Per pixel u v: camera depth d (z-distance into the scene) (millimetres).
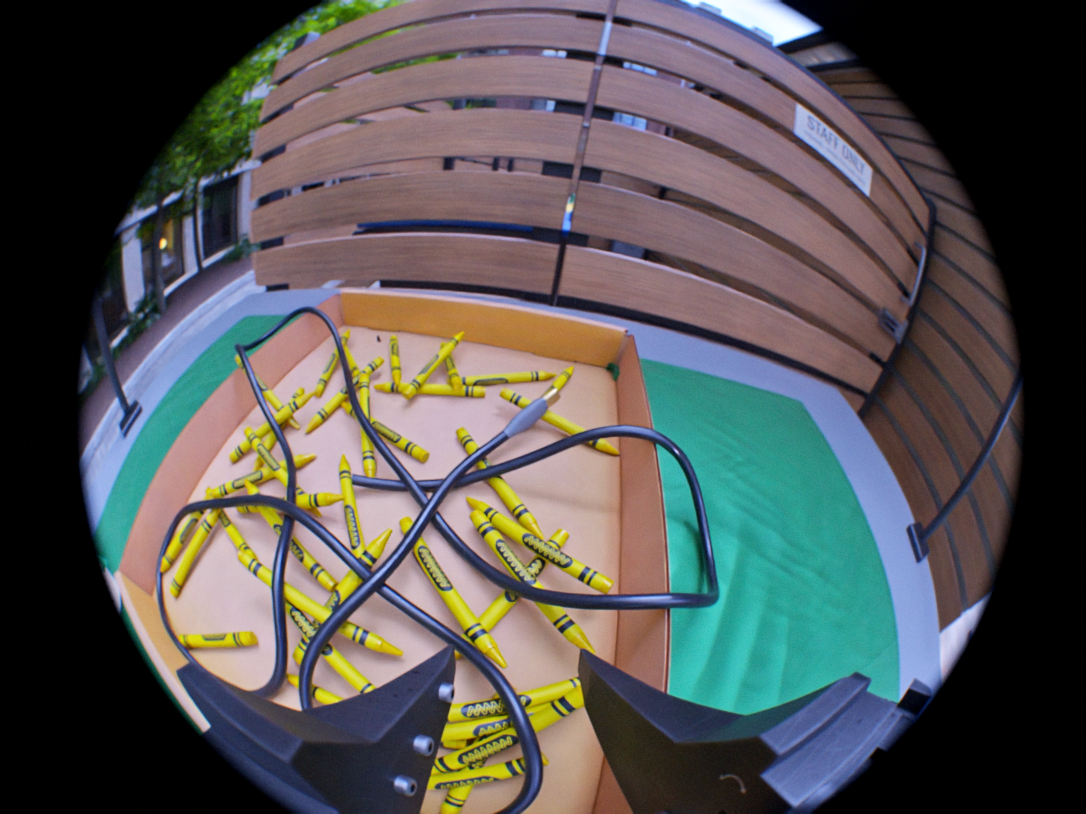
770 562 167
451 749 73
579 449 221
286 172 320
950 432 274
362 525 149
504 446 212
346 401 218
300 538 131
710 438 257
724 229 416
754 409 307
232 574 95
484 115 319
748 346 577
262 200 358
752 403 316
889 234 292
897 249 303
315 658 74
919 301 370
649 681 89
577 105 317
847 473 253
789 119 230
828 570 159
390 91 259
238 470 145
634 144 344
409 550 130
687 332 574
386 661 99
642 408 209
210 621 63
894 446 515
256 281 476
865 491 233
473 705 83
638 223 434
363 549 133
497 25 179
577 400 261
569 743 83
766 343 545
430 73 247
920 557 140
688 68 221
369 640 95
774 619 134
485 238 465
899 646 75
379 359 239
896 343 480
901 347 480
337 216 415
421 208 425
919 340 401
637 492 175
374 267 492
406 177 384
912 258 302
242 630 74
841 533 187
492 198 419
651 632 106
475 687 100
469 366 274
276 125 221
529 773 57
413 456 187
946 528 229
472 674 105
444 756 64
